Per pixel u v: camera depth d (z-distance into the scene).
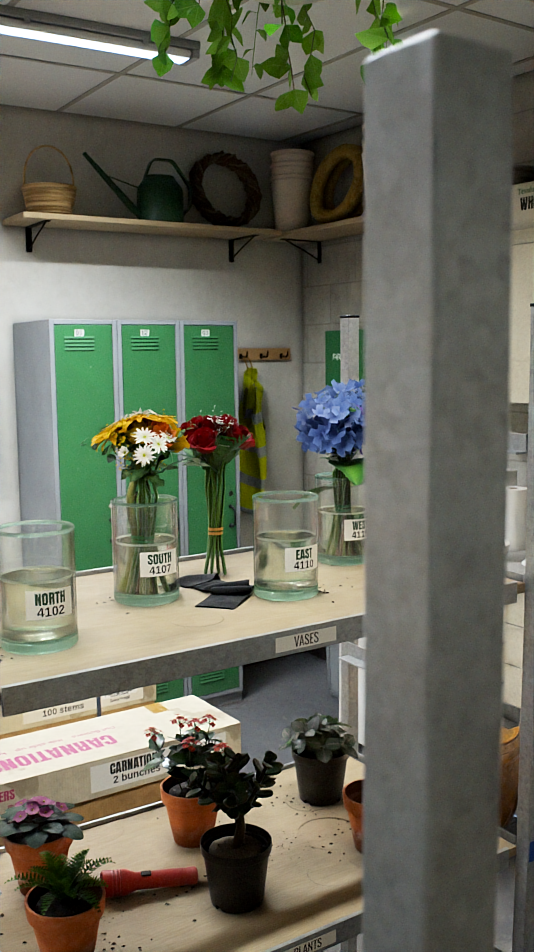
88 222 4.060
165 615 1.476
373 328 0.351
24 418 4.127
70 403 3.882
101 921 1.499
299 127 4.565
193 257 4.640
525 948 1.737
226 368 4.282
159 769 2.423
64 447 3.886
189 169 4.580
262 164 4.808
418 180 0.325
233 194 4.731
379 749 0.367
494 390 0.343
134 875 1.570
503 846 1.717
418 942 0.356
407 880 0.359
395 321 0.340
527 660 1.679
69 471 3.908
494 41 3.299
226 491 4.345
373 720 0.369
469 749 0.354
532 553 1.651
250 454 4.826
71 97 3.968
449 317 0.327
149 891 1.586
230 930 1.473
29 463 4.117
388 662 0.359
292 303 4.994
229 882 1.502
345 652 2.127
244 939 1.449
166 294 4.578
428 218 0.322
